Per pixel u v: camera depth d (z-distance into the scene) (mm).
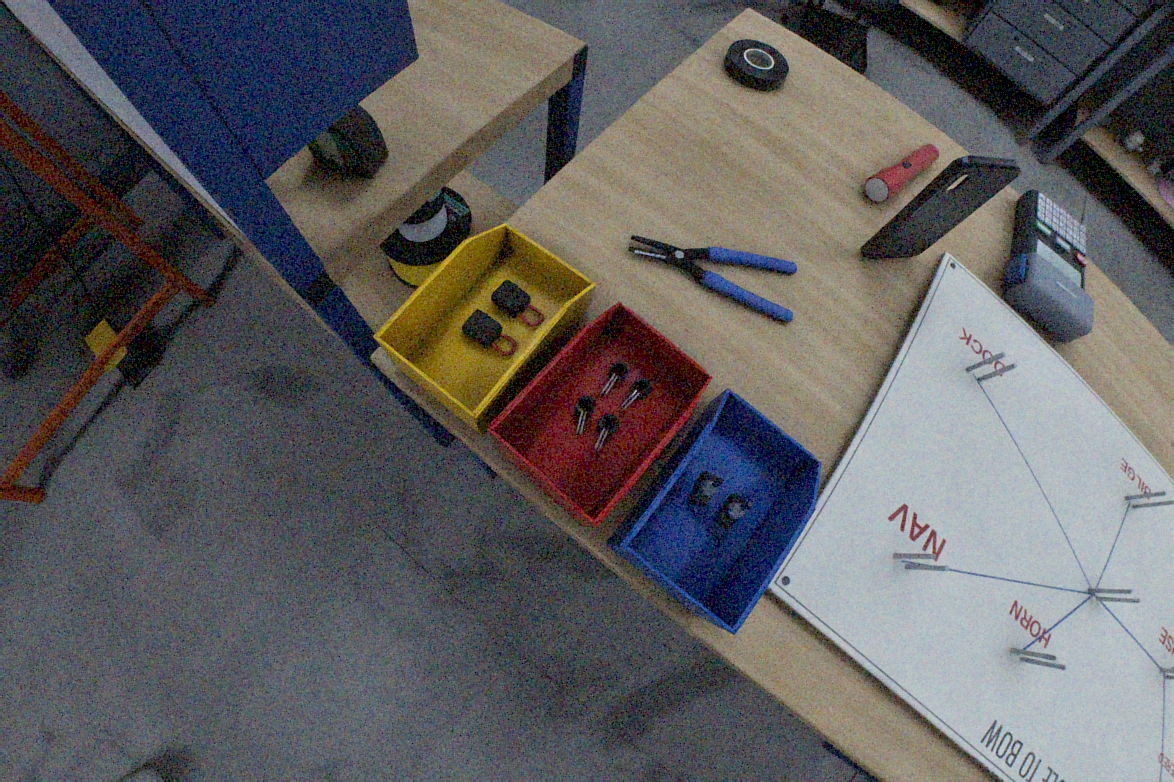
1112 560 374
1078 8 1106
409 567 1219
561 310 390
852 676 372
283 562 1221
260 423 1327
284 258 394
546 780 1066
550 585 1204
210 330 1411
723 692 1118
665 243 482
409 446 1306
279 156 324
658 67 1699
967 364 440
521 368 397
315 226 457
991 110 1701
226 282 1456
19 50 981
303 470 1289
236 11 225
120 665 1131
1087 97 1503
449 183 924
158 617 1173
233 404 1343
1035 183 1584
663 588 388
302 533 1243
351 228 455
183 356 1388
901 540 393
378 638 1168
